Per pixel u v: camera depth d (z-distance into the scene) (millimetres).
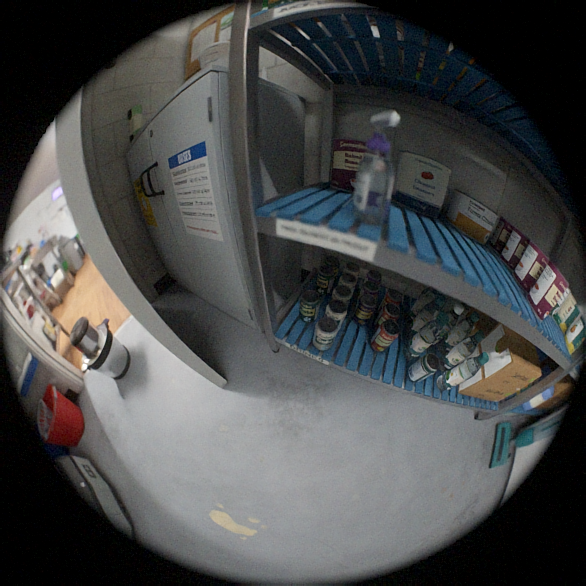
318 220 224
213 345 694
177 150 255
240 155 195
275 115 291
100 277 1098
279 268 684
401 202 344
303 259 873
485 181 218
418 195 296
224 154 253
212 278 581
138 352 612
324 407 522
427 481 213
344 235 220
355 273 623
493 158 141
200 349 674
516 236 143
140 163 338
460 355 338
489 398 259
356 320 561
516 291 128
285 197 317
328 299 668
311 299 518
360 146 287
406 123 264
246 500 247
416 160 245
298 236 258
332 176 401
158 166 316
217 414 483
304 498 267
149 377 535
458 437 304
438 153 276
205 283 650
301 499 264
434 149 275
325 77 206
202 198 334
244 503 236
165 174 329
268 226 273
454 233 261
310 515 209
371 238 202
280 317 612
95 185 276
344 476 323
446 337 446
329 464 364
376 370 457
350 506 223
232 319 800
